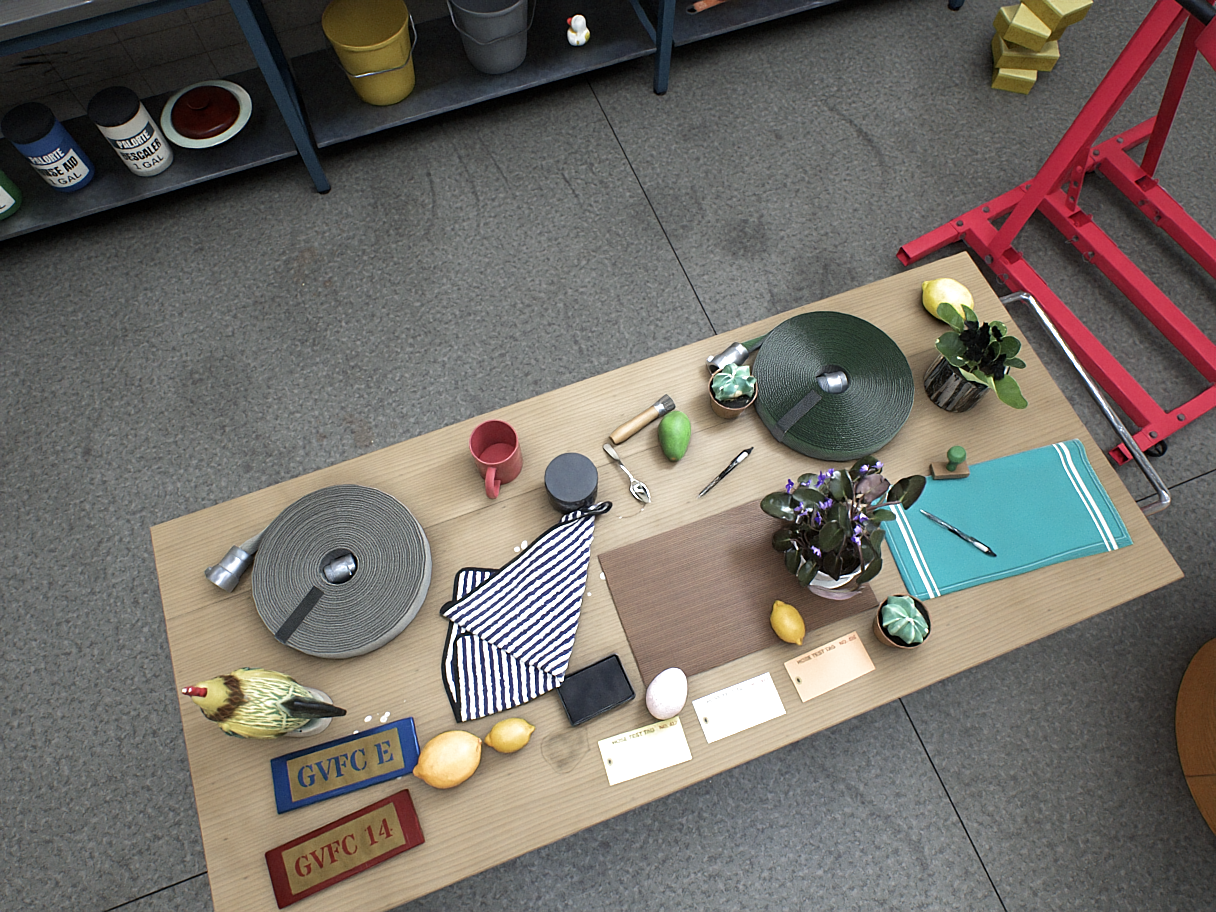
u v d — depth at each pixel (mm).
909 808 1930
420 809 1209
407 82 2557
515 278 2537
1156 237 2581
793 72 2874
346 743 1234
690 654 1292
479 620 1307
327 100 2601
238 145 2530
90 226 2632
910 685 1274
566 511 1366
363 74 2438
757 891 1864
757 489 1406
